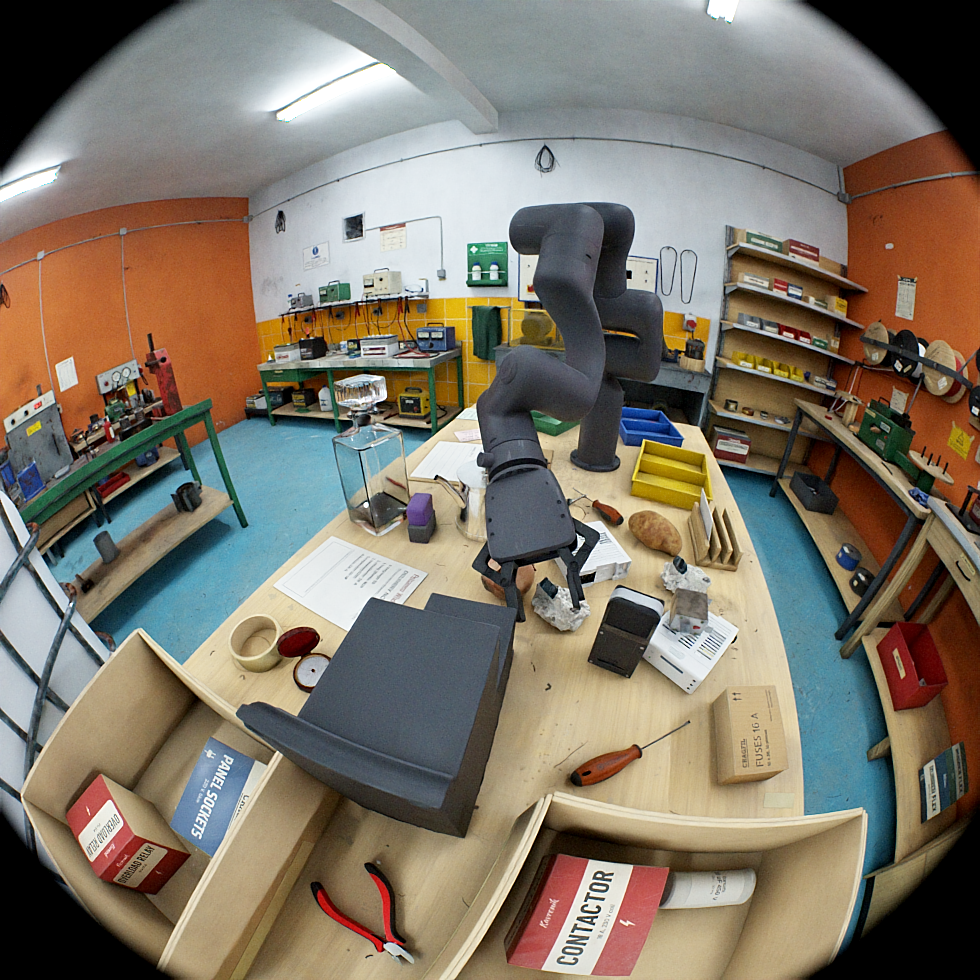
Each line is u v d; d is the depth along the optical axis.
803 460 2.416
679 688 0.350
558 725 0.328
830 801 0.499
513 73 1.223
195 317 2.837
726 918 0.092
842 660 1.007
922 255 0.593
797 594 1.420
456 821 0.148
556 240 0.401
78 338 1.542
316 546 0.586
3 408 0.862
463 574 0.537
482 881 0.181
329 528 0.632
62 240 0.875
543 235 0.426
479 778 0.244
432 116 1.853
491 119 1.778
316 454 2.906
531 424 0.462
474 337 2.922
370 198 2.545
